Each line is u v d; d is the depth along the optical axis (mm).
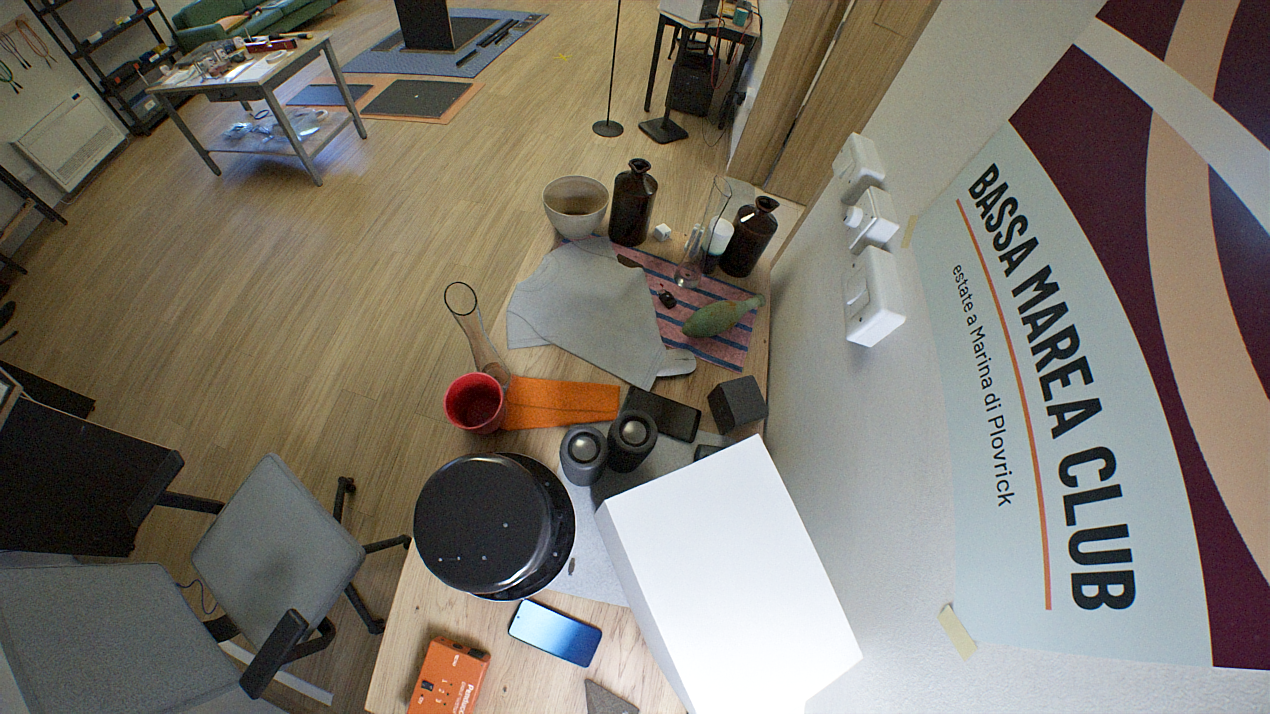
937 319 381
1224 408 99
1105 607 138
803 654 294
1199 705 66
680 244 973
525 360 783
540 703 520
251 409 1325
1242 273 92
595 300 848
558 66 2755
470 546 464
